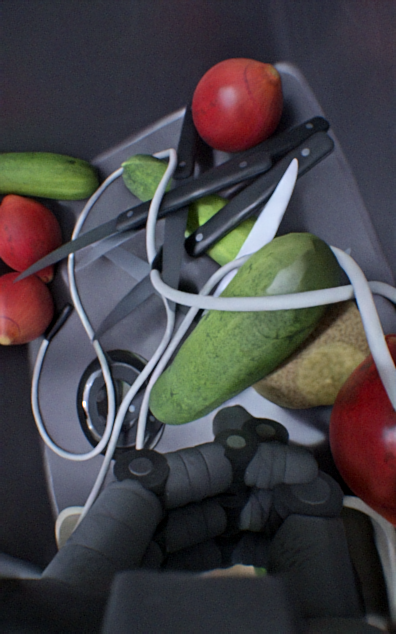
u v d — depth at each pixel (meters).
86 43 0.217
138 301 0.250
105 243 0.241
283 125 0.262
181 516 0.105
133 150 0.324
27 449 0.309
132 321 0.298
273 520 0.102
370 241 0.225
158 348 0.275
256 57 0.260
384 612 0.170
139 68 0.250
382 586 0.172
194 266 0.279
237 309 0.129
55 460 0.317
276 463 0.104
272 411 0.239
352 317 0.171
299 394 0.190
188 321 0.254
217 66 0.215
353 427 0.138
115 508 0.080
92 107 0.278
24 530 0.273
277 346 0.136
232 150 0.249
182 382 0.173
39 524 0.290
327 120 0.242
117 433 0.272
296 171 0.192
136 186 0.261
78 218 0.343
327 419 0.223
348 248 0.228
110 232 0.239
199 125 0.239
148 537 0.080
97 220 0.331
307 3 0.159
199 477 0.098
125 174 0.264
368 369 0.151
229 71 0.207
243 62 0.207
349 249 0.227
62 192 0.311
